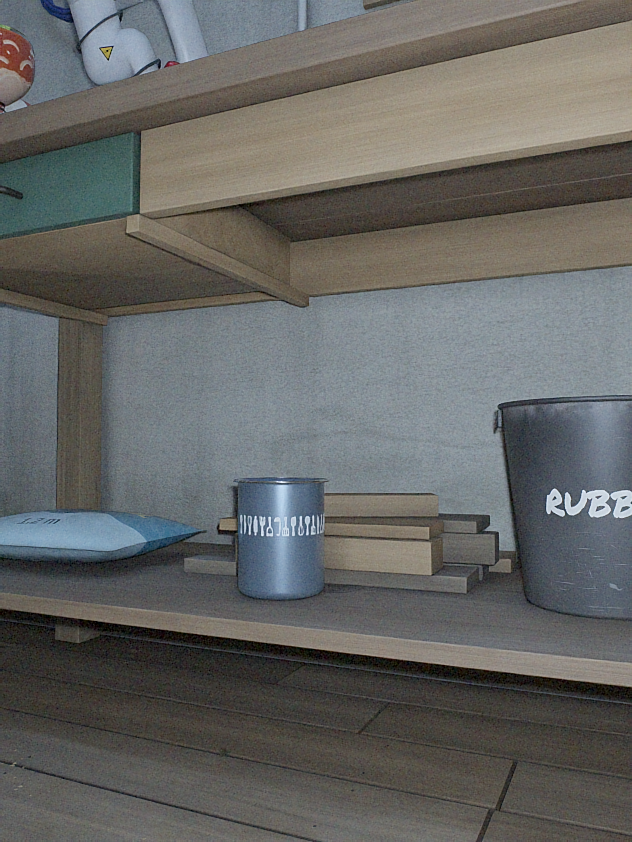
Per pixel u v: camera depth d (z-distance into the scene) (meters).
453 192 1.115
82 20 1.228
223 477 1.484
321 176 0.787
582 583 0.799
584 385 1.198
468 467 1.273
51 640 1.542
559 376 1.215
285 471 1.425
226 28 1.527
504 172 1.033
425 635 0.729
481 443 1.266
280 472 1.429
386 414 1.341
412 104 0.746
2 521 1.177
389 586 0.979
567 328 1.213
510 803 0.824
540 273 1.193
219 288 1.308
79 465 1.529
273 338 1.448
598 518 0.785
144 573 1.100
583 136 0.673
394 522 1.034
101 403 1.593
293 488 0.901
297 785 0.871
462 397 1.283
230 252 1.109
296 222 1.264
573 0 0.635
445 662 0.698
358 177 0.773
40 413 1.703
